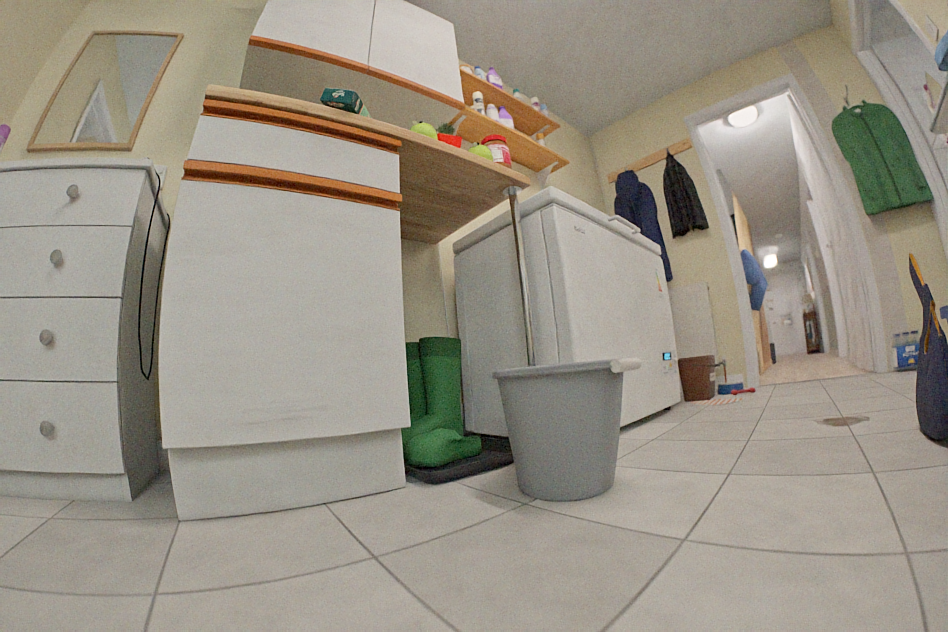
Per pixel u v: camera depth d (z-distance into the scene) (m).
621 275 1.232
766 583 0.210
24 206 0.368
